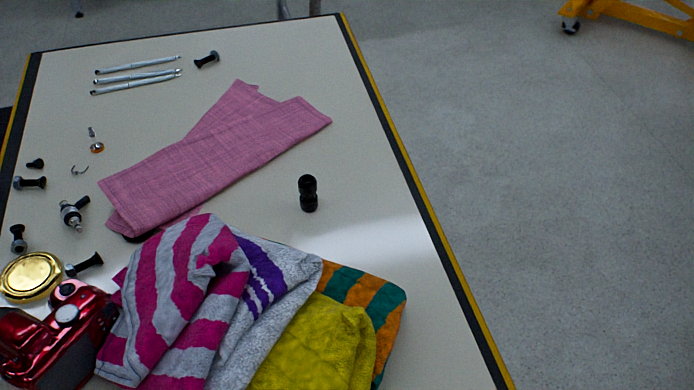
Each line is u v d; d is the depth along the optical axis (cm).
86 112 94.1
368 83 98.3
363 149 86.5
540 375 150.3
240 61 103.2
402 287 69.3
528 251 178.0
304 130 88.0
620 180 198.0
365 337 57.9
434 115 224.4
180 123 91.6
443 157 207.9
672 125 217.3
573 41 257.8
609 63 245.7
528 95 231.6
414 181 81.9
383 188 80.8
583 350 154.9
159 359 57.0
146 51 106.1
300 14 279.5
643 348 154.7
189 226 71.0
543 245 179.5
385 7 282.2
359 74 99.7
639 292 166.9
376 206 78.4
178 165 84.0
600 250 177.7
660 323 159.7
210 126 90.0
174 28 273.1
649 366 151.0
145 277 64.1
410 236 74.7
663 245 178.4
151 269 64.6
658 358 152.5
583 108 225.2
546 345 156.2
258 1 289.1
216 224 67.4
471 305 68.1
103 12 285.5
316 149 86.7
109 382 61.9
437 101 230.4
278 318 57.9
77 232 74.2
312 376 54.7
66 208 76.6
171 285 59.8
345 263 72.0
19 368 55.2
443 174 201.9
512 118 222.0
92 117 93.2
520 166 203.8
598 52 251.5
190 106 94.6
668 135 213.4
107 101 96.0
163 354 57.3
